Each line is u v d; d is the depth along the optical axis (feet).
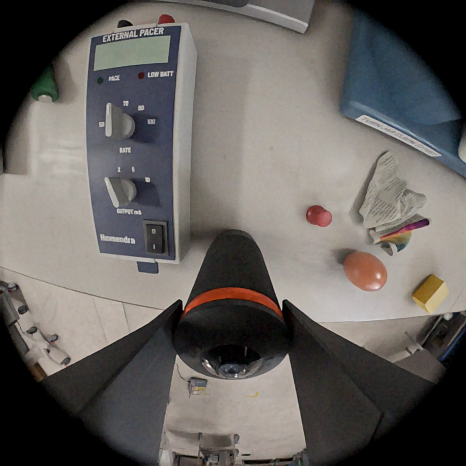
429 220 0.491
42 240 0.589
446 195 0.552
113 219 0.431
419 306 0.719
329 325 4.653
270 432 7.664
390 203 0.512
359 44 0.331
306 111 0.471
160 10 0.358
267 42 0.404
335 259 0.631
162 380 0.192
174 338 0.231
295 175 0.533
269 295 0.267
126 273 0.638
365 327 4.784
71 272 0.638
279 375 5.426
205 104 0.463
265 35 0.397
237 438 7.375
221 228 0.585
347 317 0.734
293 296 0.681
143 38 0.292
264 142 0.501
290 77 0.439
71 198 0.538
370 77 0.353
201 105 0.464
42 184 0.515
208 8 0.364
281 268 0.637
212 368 0.211
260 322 0.214
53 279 0.652
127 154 0.381
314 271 0.645
